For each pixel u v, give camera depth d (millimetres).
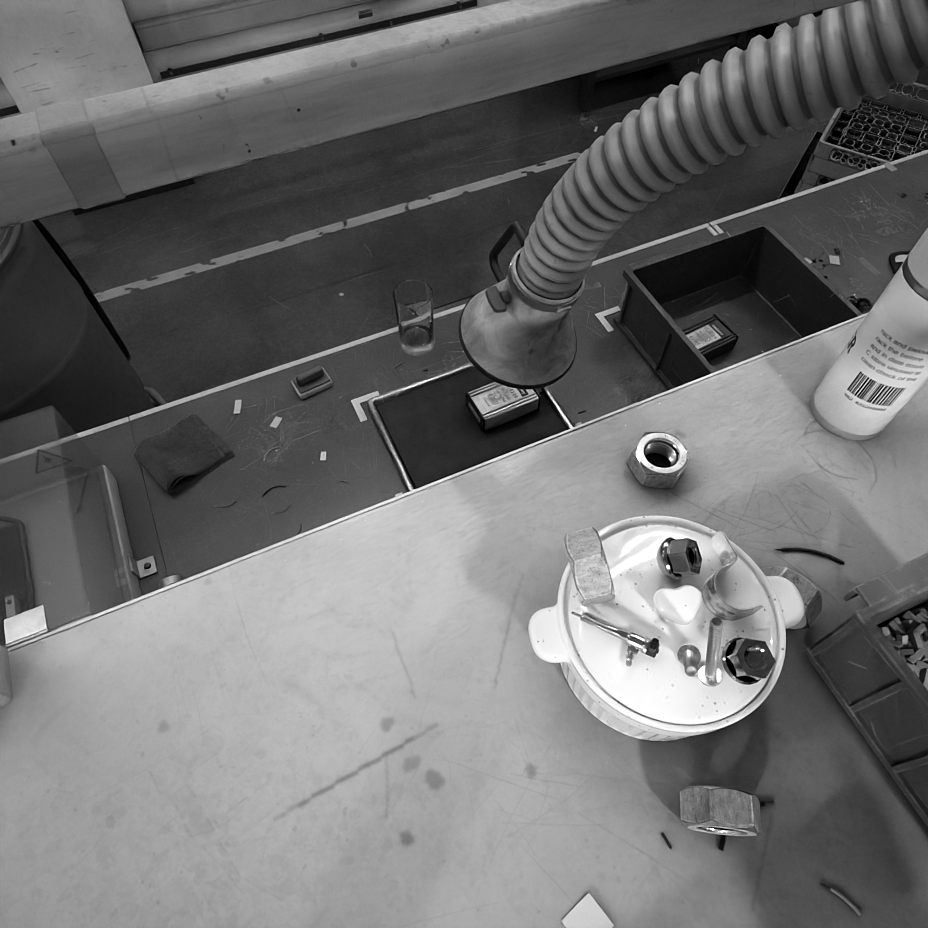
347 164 2859
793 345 585
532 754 414
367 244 2598
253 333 2362
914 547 485
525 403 1140
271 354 2311
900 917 370
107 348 1604
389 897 376
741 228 1243
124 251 2586
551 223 739
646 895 376
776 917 370
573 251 758
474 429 1153
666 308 1300
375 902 375
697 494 509
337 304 2433
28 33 2196
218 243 2606
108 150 213
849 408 510
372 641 452
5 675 435
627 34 257
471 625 457
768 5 274
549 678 438
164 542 1056
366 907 374
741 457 526
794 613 397
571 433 538
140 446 1132
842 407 514
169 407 1194
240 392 1210
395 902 375
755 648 361
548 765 411
